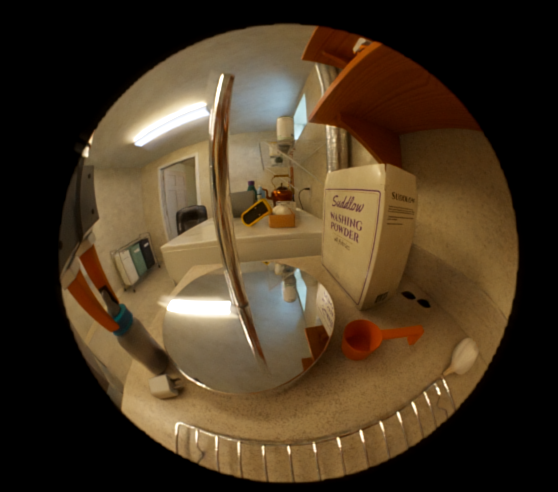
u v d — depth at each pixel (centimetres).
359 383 10.8
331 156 48.7
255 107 109.1
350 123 21.1
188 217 169.3
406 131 18.1
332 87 11.7
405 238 17.8
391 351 13.6
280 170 223.3
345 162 48.5
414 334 12.2
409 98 6.2
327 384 11.6
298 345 14.7
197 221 177.0
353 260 23.2
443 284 17.4
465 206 10.8
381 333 13.9
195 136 146.6
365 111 16.8
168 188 214.6
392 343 14.8
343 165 49.0
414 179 14.3
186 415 5.1
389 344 14.8
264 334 16.3
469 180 7.6
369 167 15.9
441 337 11.4
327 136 45.7
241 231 51.5
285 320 18.5
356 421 6.0
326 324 17.4
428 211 21.9
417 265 25.8
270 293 24.1
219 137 11.4
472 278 10.2
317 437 5.0
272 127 175.7
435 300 19.2
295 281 27.2
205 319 17.8
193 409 6.4
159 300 136.8
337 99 14.9
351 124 21.2
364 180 17.3
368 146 23.7
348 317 21.4
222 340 14.8
